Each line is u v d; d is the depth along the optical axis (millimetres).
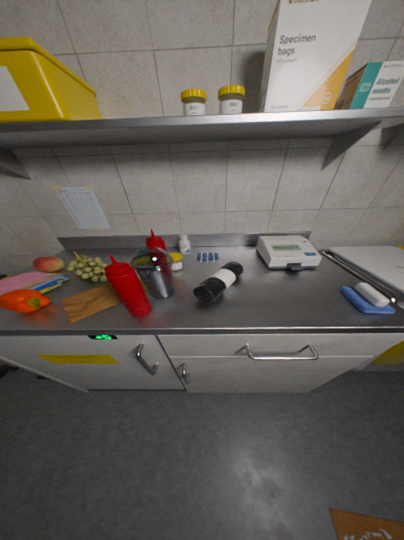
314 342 425
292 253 585
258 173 624
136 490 648
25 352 532
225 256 722
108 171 623
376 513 590
